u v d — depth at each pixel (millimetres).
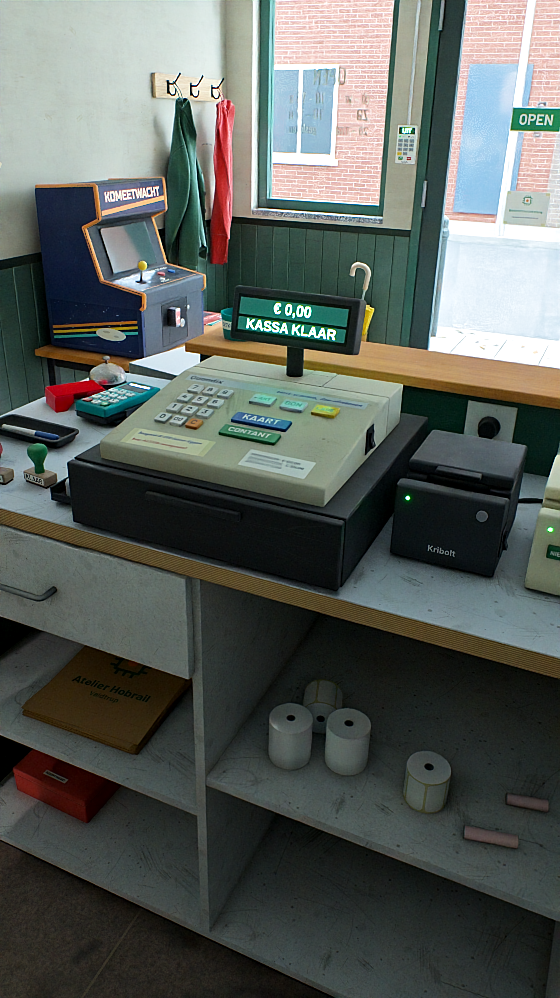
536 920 1432
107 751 1378
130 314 2810
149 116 3397
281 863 1532
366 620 948
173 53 3464
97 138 3110
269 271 4245
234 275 4344
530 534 1115
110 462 1057
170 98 3482
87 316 2896
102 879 1489
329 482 949
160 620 1096
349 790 1209
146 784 1312
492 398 1261
